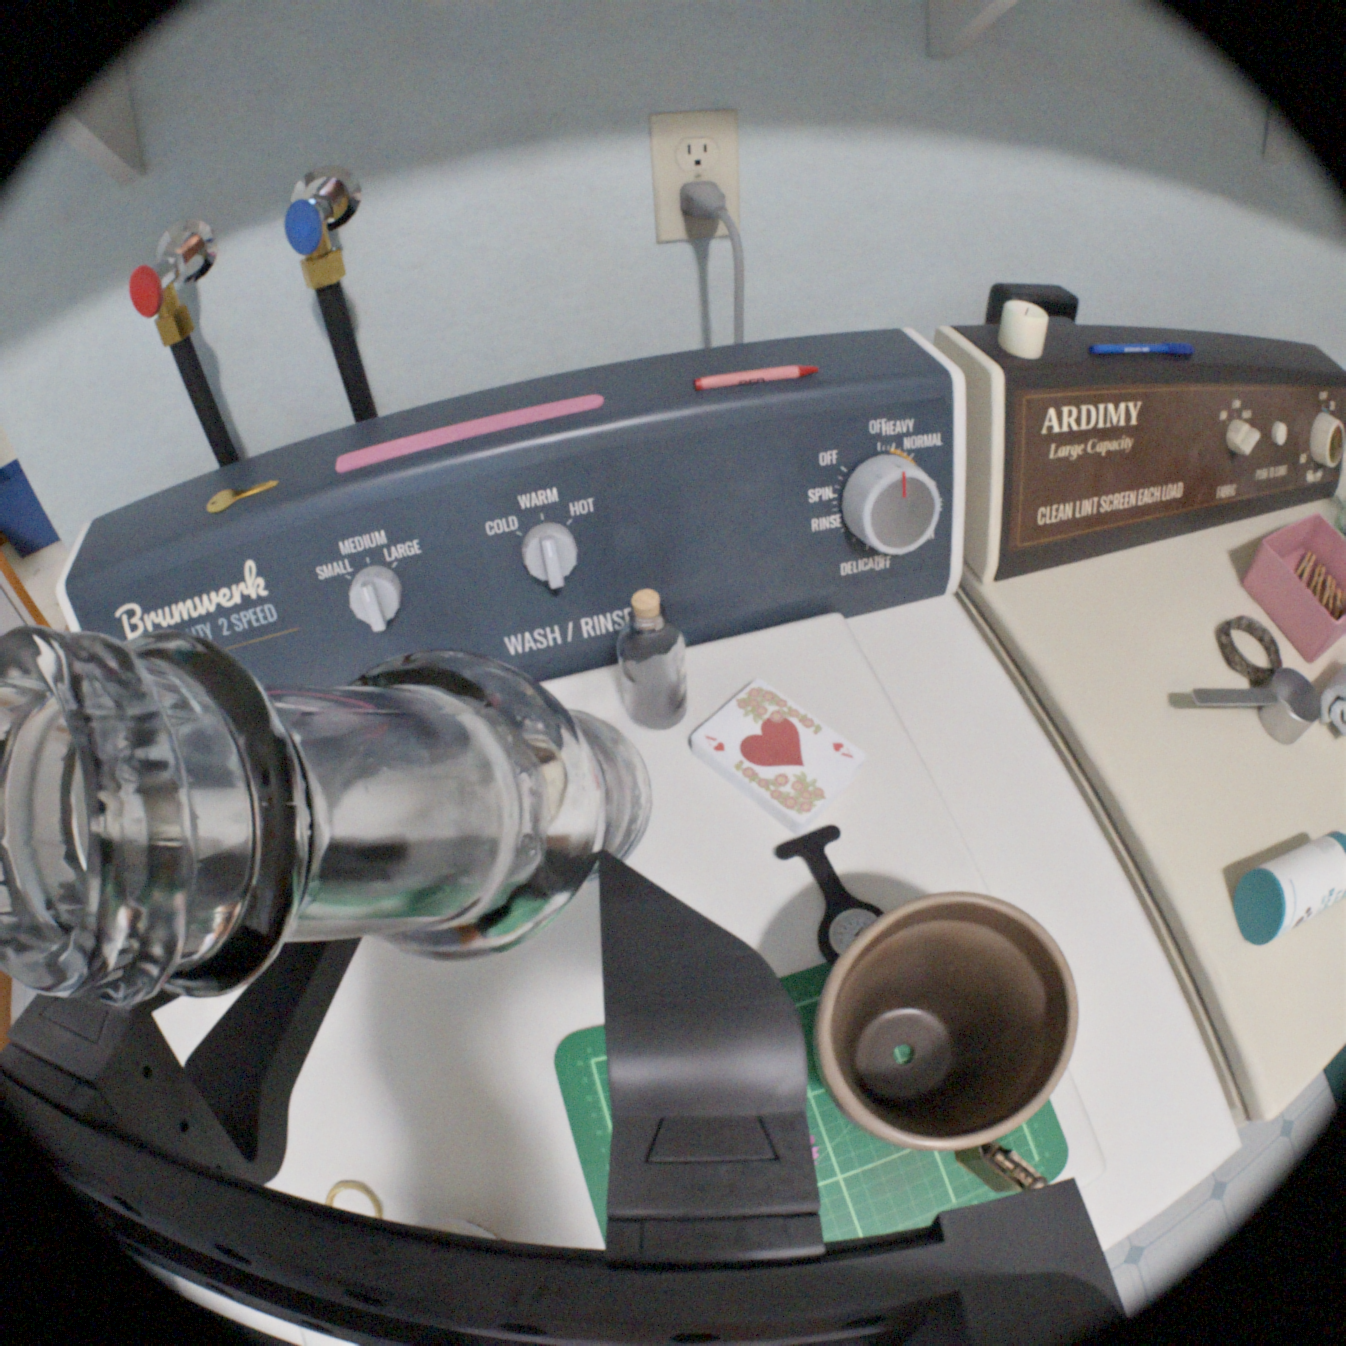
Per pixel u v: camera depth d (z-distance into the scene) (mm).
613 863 127
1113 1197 260
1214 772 439
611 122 440
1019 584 577
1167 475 566
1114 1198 259
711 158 475
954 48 401
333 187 410
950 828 414
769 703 463
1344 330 750
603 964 81
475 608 476
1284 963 329
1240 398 544
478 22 351
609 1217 51
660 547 487
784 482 485
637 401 452
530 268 516
